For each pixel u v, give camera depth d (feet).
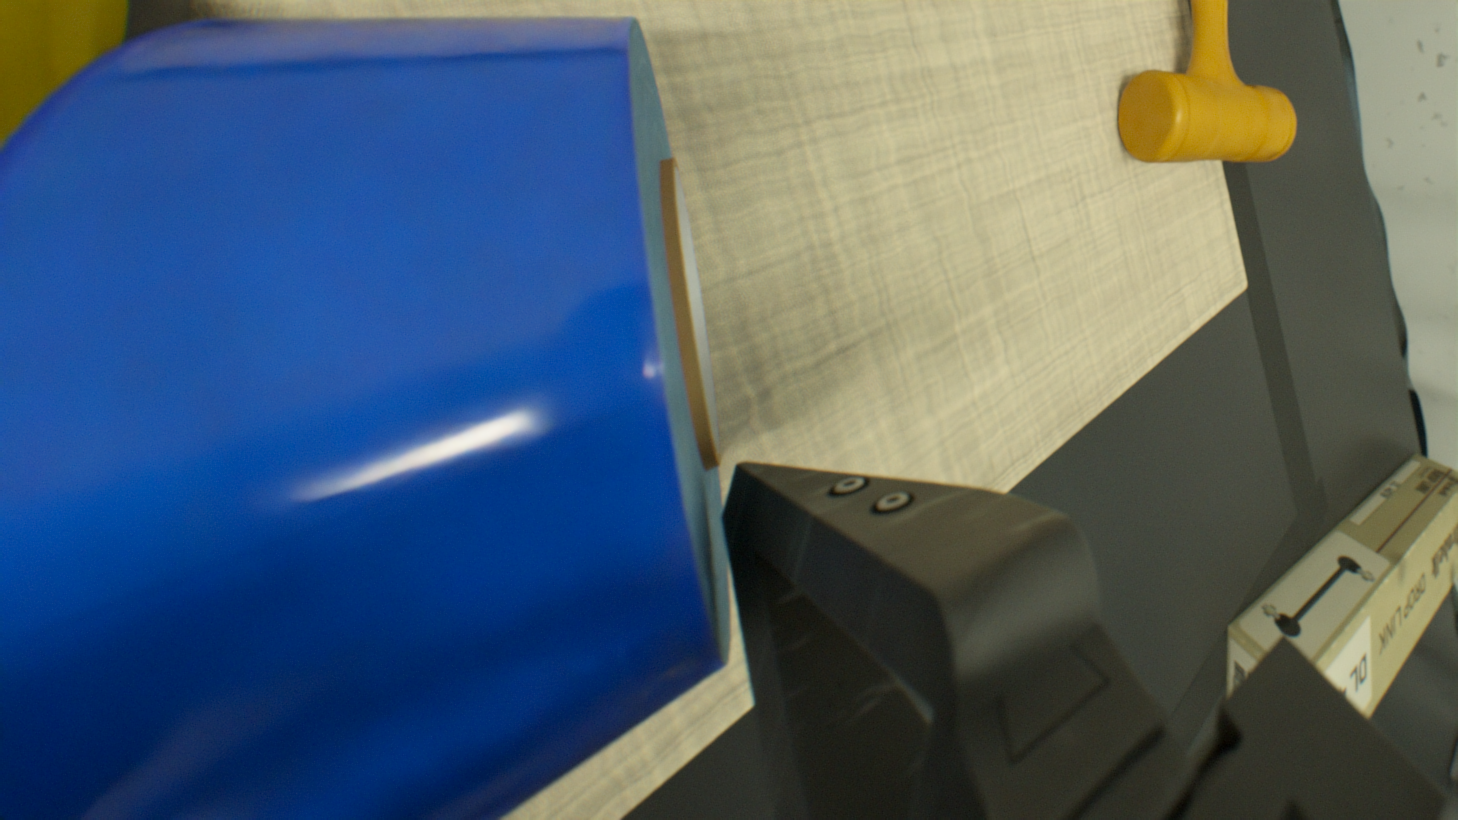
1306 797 0.168
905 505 0.244
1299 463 1.253
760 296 0.568
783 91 0.598
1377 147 1.601
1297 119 1.380
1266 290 1.219
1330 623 1.050
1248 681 0.201
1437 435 1.767
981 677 0.171
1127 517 0.890
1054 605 0.195
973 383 0.721
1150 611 0.907
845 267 0.627
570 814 0.450
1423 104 1.496
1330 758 0.180
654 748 0.487
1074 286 0.850
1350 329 1.484
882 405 0.642
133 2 0.311
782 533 0.258
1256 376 1.168
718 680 0.521
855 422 0.621
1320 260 1.402
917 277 0.683
